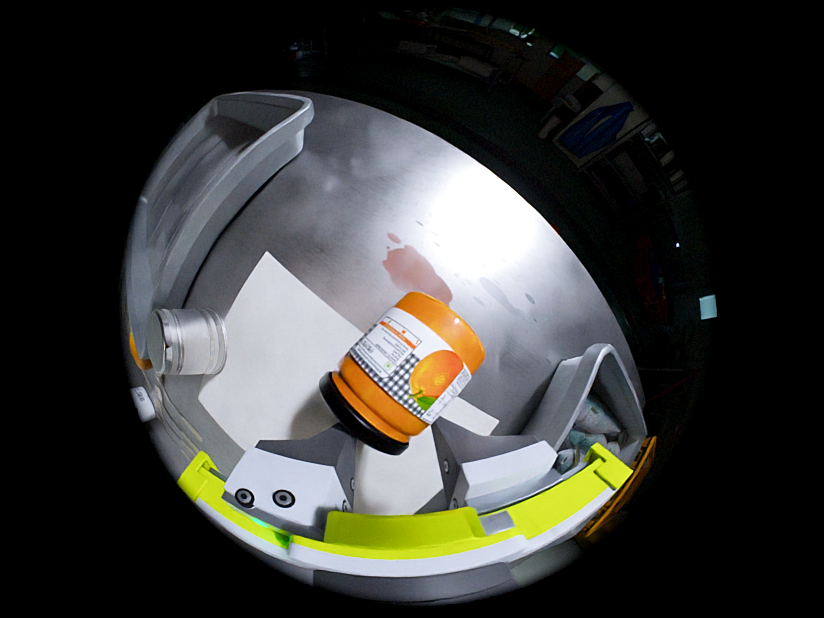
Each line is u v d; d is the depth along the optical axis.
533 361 0.209
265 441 0.056
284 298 0.165
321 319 0.171
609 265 1.509
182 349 0.080
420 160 0.208
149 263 0.100
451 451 0.070
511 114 1.516
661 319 1.492
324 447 0.066
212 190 0.089
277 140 0.116
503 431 0.194
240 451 0.130
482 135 1.325
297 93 0.185
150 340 0.050
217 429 0.125
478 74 1.326
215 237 0.141
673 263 2.119
